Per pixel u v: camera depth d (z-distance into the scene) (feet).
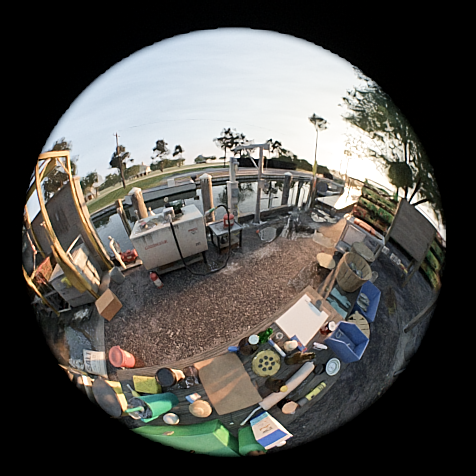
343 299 3.069
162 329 3.718
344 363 0.879
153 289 5.213
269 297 5.063
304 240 8.427
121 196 26.996
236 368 1.239
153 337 3.360
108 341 2.452
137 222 4.991
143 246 4.333
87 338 1.886
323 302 2.017
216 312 4.555
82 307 3.038
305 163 98.373
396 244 7.186
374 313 2.526
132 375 0.784
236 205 8.080
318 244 8.016
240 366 1.262
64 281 1.929
